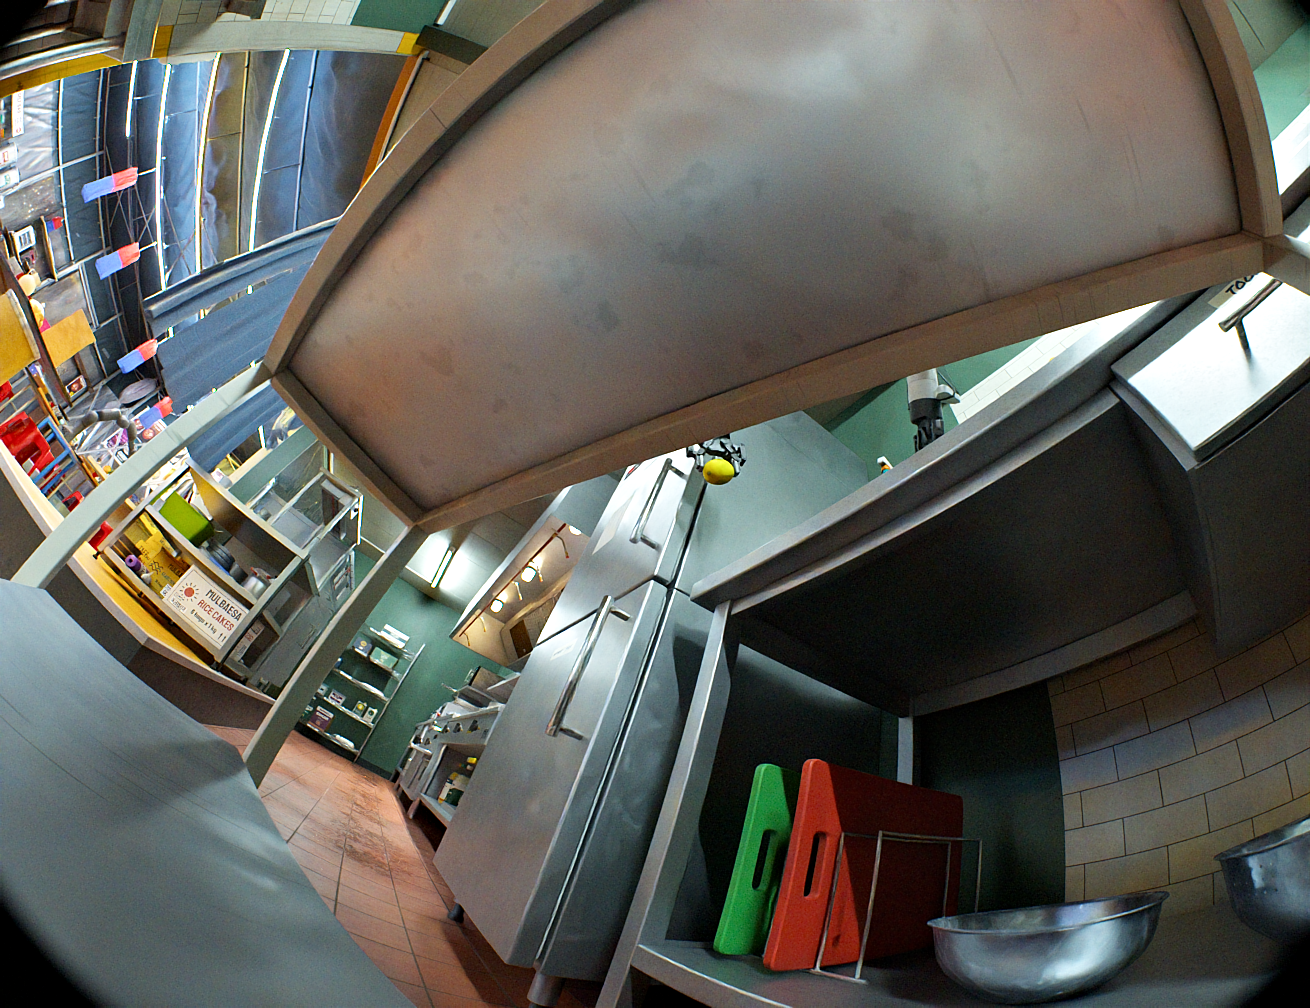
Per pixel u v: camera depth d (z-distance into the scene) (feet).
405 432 1.567
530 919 1.291
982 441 1.468
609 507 5.801
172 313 3.809
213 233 8.959
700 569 3.155
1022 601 1.990
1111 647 1.869
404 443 1.615
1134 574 1.652
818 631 2.568
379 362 1.351
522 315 1.120
